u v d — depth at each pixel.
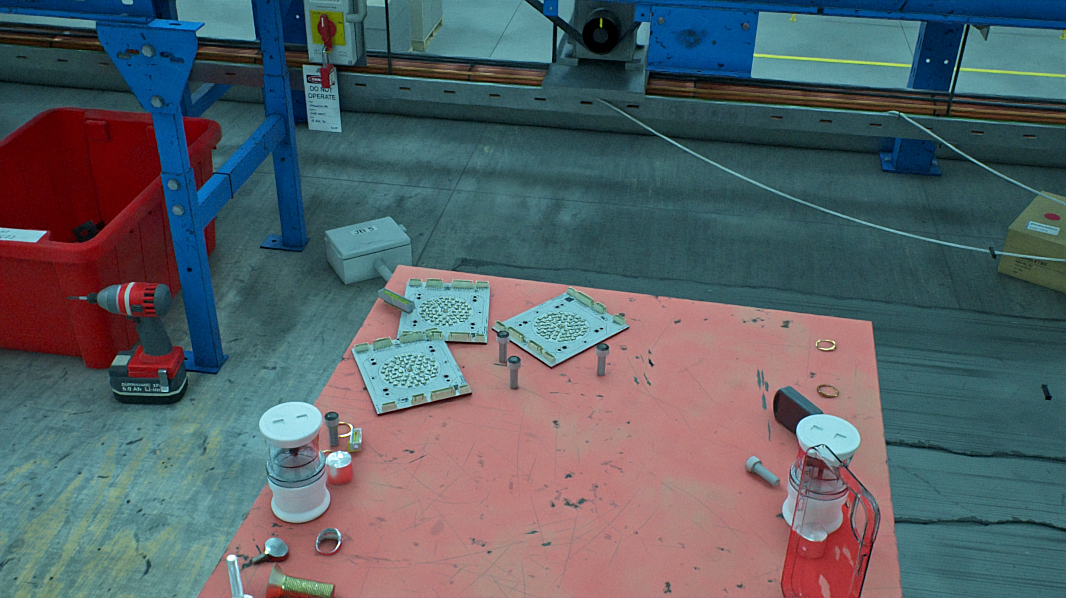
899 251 2.581
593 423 1.020
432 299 1.189
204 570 1.701
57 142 2.478
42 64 2.512
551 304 1.187
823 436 0.868
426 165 2.939
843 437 0.870
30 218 2.394
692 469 0.968
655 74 2.443
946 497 1.857
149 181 2.477
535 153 3.014
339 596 0.838
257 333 2.252
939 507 1.836
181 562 1.714
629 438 1.002
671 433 1.009
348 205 2.737
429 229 2.638
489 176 2.888
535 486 0.946
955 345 2.241
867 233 2.653
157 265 2.247
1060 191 2.860
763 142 3.085
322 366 2.158
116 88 3.344
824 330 1.158
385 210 2.718
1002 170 2.963
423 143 3.059
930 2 2.099
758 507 0.928
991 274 2.497
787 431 1.014
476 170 2.918
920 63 2.782
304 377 2.127
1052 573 1.719
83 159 2.514
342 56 2.338
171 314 2.307
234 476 1.884
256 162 2.246
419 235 2.612
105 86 3.346
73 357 2.172
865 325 1.167
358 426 1.011
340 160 2.957
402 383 1.060
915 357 2.203
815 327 1.162
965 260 2.549
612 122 3.129
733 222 2.691
